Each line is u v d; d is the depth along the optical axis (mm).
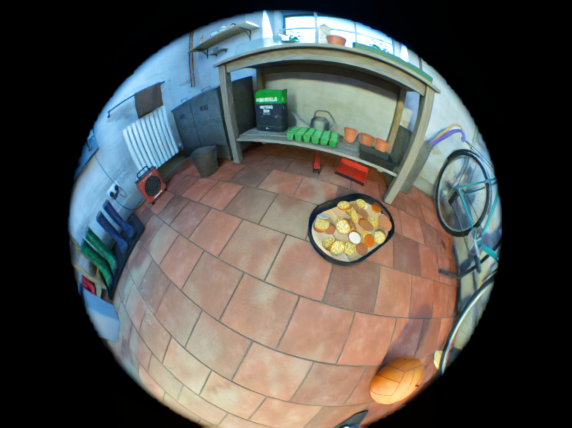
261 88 759
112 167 381
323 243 556
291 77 666
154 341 255
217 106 626
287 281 499
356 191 804
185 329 347
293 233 624
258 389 226
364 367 255
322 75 578
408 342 264
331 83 617
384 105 569
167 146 862
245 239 607
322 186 820
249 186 826
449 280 371
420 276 451
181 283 467
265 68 581
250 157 1068
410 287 428
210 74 660
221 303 438
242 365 293
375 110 648
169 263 517
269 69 587
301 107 896
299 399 193
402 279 460
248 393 207
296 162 995
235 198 764
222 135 831
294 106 906
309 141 739
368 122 765
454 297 283
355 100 663
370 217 634
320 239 582
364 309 412
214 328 374
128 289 372
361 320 387
